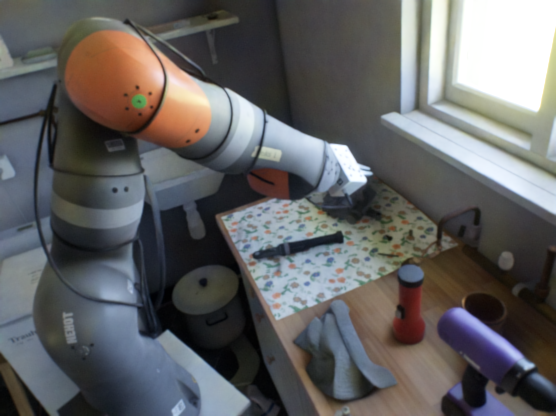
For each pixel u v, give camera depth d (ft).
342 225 4.297
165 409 2.908
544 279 2.717
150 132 1.884
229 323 6.651
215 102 2.128
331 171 2.770
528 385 2.003
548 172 3.015
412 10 3.643
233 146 2.315
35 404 5.792
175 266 7.553
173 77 1.855
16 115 5.530
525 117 3.275
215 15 5.379
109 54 1.708
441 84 3.960
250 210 4.745
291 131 2.566
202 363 3.530
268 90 6.656
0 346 4.729
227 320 6.597
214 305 6.392
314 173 2.644
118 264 2.569
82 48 1.753
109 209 2.103
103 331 2.316
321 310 3.450
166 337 3.808
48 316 2.274
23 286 5.004
